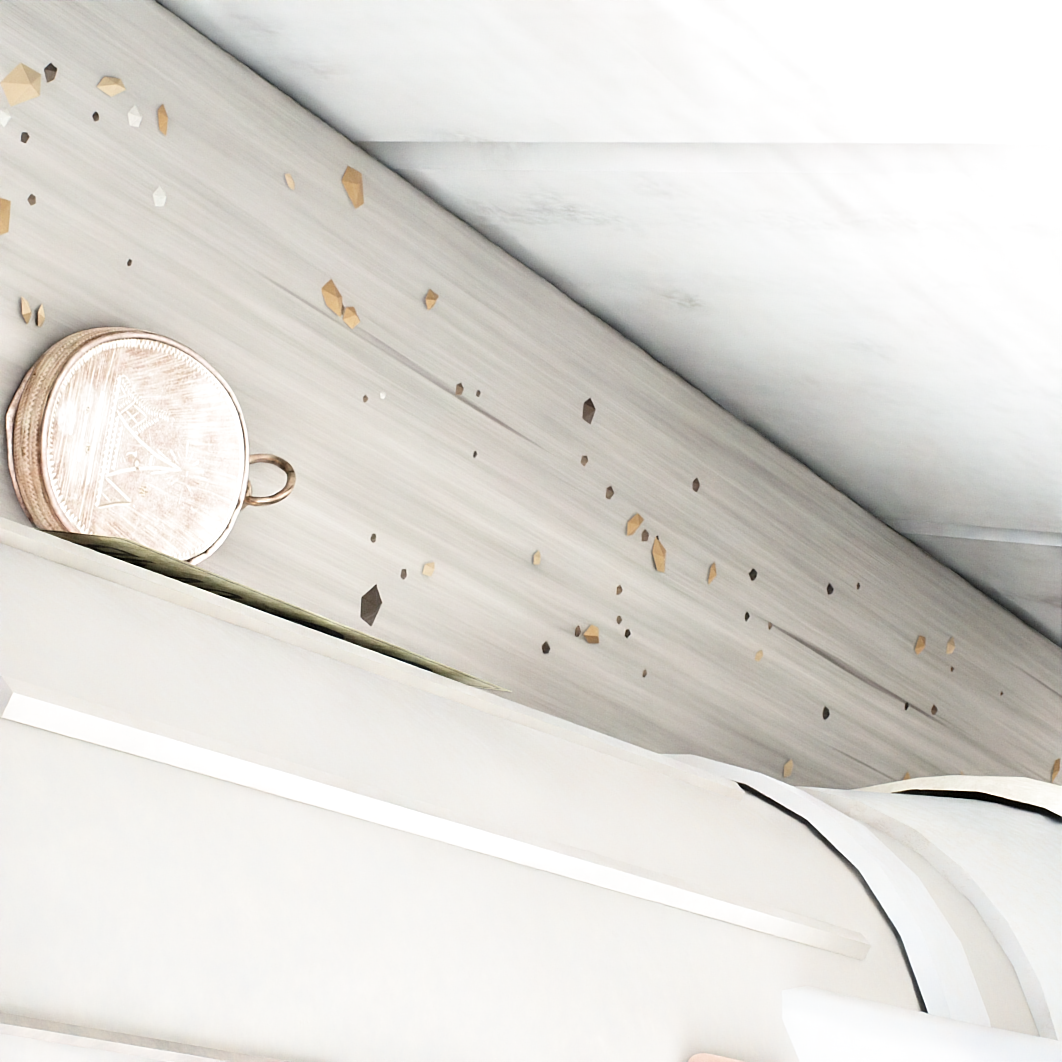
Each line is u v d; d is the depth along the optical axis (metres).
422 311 0.410
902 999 0.315
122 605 0.226
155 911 0.205
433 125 0.387
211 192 0.369
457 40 0.355
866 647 0.540
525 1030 0.245
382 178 0.399
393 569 0.409
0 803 0.193
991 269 0.394
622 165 0.388
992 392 0.452
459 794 0.251
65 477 0.341
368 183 0.397
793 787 0.345
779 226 0.396
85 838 0.200
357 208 0.395
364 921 0.228
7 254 0.338
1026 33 0.314
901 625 0.552
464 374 0.420
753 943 0.288
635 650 0.468
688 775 0.313
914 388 0.459
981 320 0.417
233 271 0.374
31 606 0.210
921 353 0.440
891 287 0.411
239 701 0.228
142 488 0.353
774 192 0.383
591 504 0.453
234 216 0.373
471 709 0.275
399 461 0.408
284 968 0.217
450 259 0.415
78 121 0.347
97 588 0.226
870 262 0.403
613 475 0.458
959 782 0.419
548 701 0.446
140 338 0.350
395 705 0.256
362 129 0.396
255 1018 0.214
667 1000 0.268
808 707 0.521
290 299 0.384
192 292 0.367
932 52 0.325
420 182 0.413
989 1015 0.333
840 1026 0.292
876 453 0.505
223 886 0.213
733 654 0.496
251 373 0.378
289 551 0.388
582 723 0.456
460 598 0.424
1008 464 0.492
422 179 0.411
